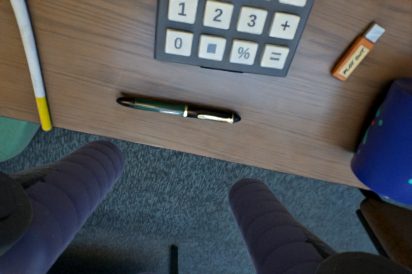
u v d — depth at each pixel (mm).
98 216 1431
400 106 241
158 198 1392
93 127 282
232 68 244
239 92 272
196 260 1731
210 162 1284
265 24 224
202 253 1693
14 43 230
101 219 1446
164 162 1262
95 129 283
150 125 285
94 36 232
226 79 263
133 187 1335
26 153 1174
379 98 289
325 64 262
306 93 279
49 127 270
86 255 1613
